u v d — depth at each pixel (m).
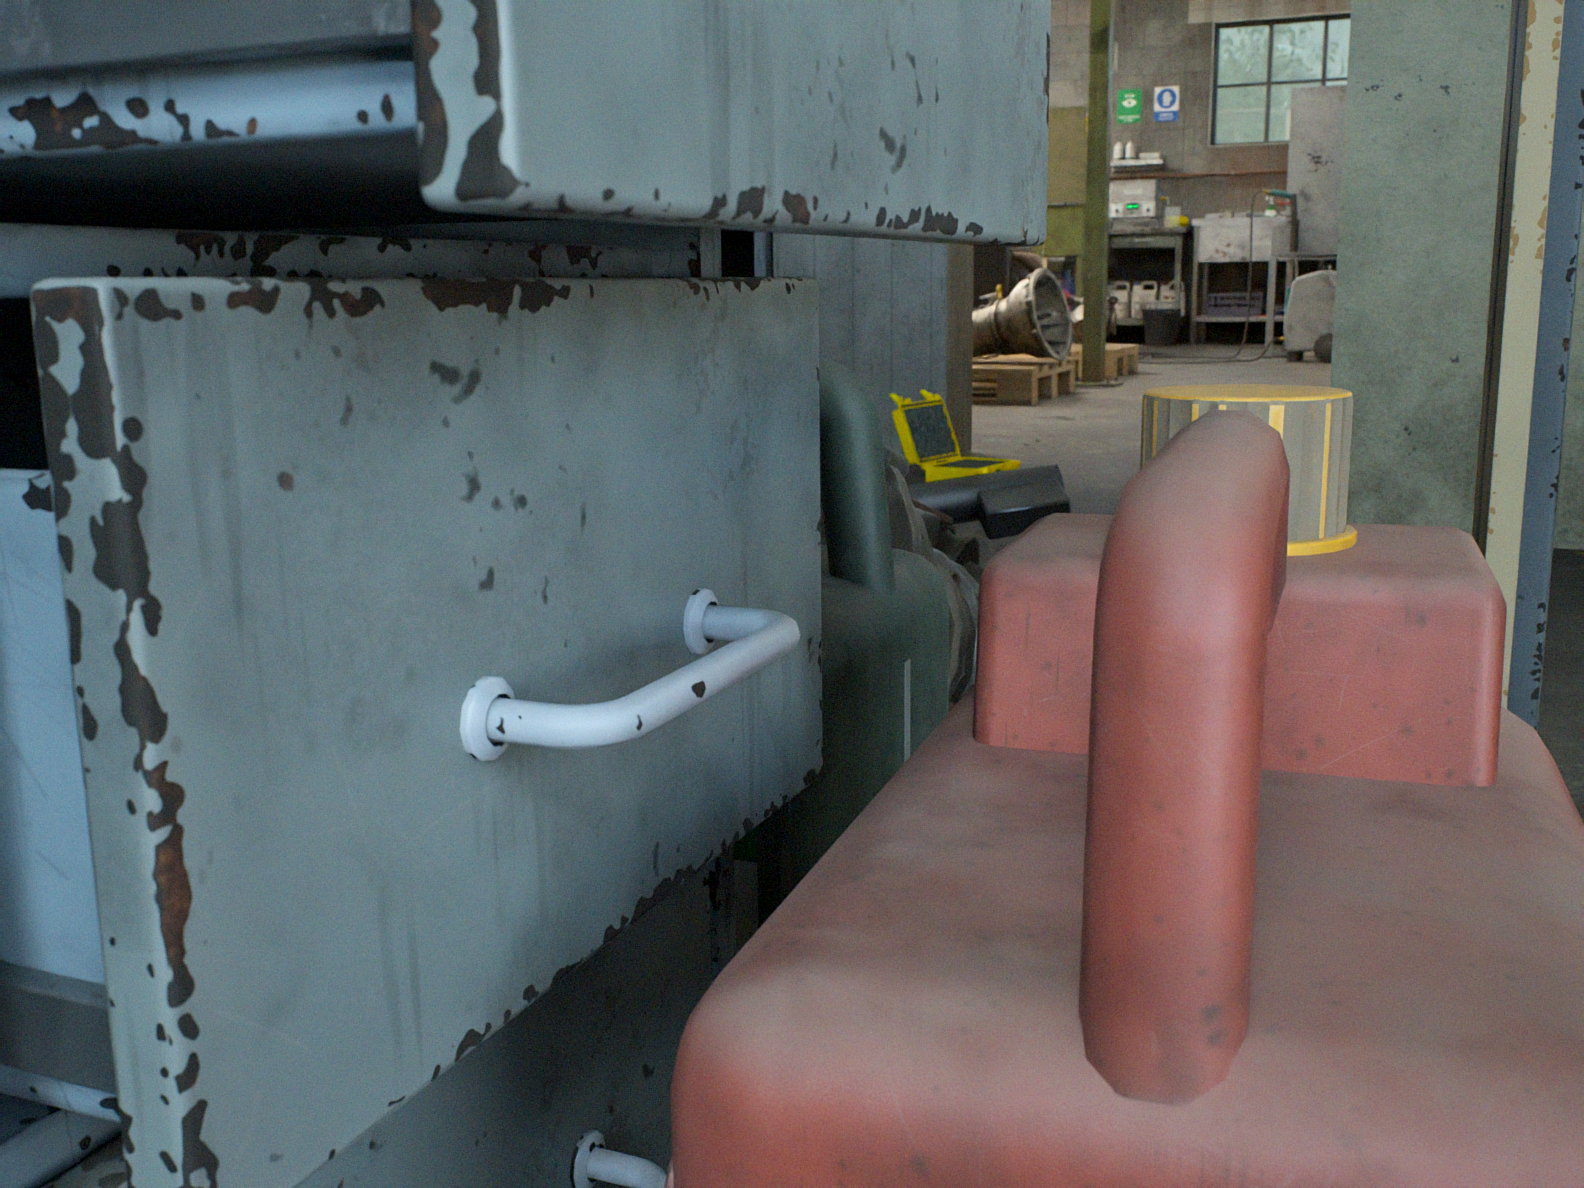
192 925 0.258
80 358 0.236
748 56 0.263
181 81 0.238
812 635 0.510
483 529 0.330
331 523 0.284
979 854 0.361
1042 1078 0.275
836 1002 0.294
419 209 0.434
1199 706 0.258
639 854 0.406
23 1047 0.285
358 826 0.297
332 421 0.283
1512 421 0.919
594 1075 0.484
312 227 0.545
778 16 0.274
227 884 0.265
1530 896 0.332
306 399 0.276
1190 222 11.651
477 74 0.199
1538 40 0.877
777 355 0.468
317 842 0.287
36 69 0.240
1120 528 0.273
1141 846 0.264
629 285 0.382
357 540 0.291
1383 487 2.756
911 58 0.340
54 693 0.274
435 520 0.314
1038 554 0.447
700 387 0.421
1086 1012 0.277
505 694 0.342
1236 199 11.491
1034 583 0.440
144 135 0.243
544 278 0.349
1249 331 11.629
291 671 0.277
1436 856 0.356
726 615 0.422
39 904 0.287
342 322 0.283
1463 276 2.641
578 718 0.323
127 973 0.257
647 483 0.397
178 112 0.239
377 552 0.297
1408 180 2.647
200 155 0.255
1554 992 0.287
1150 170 11.695
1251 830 0.269
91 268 0.307
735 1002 0.301
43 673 0.275
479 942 0.339
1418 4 2.591
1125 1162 0.266
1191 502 0.268
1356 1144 0.257
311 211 0.437
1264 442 0.345
